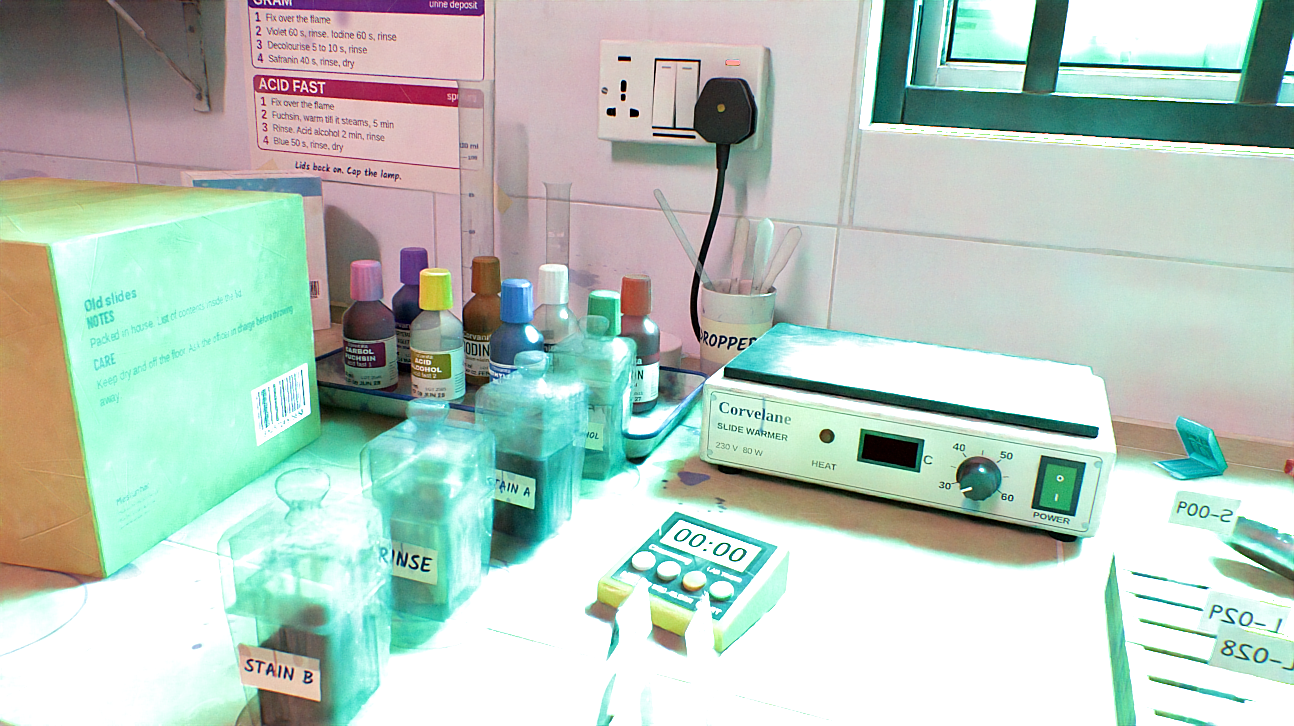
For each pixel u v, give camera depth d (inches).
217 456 20.49
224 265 20.07
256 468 22.00
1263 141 28.10
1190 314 27.55
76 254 16.04
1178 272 27.35
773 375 22.53
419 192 36.07
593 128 32.75
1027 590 18.64
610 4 31.26
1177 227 27.03
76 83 40.91
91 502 16.99
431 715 14.26
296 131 37.25
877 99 31.83
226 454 20.80
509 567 18.70
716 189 29.94
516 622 16.82
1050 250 28.47
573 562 19.01
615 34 31.49
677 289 33.33
